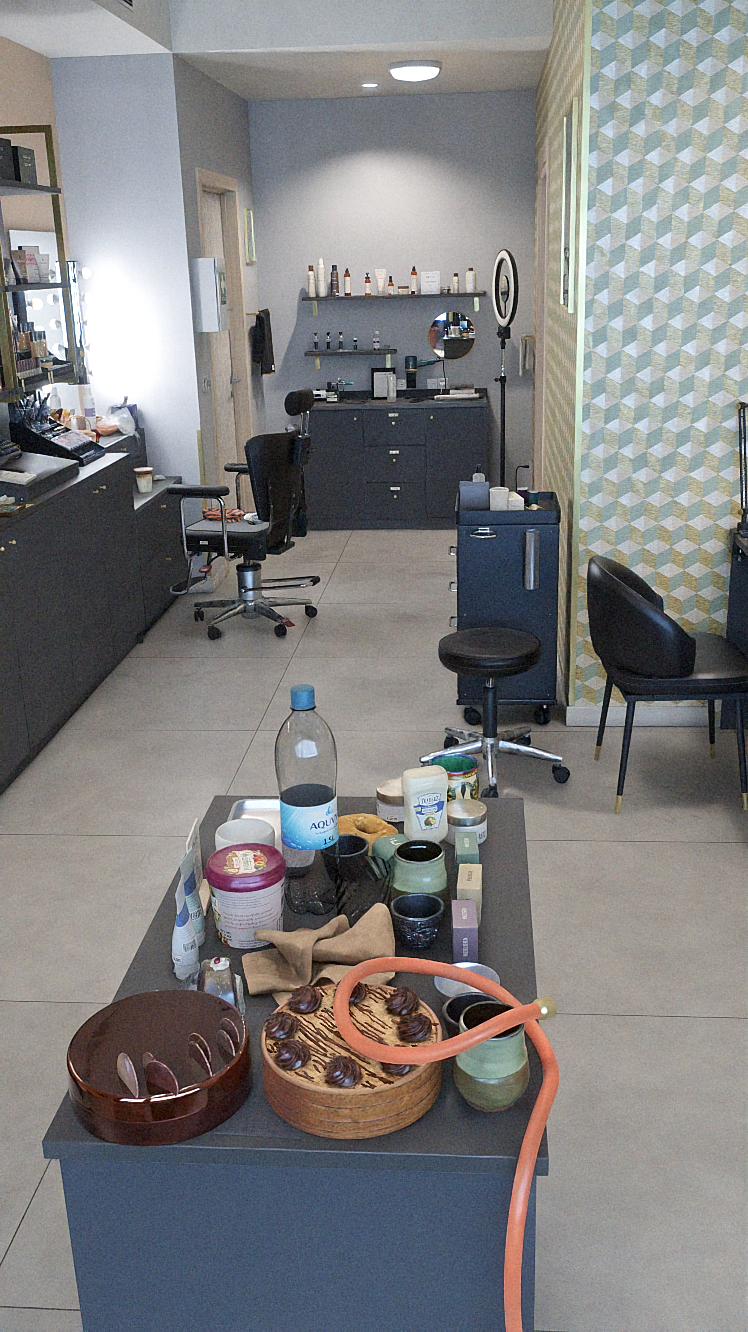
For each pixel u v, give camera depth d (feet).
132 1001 4.776
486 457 25.573
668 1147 7.954
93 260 20.023
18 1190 7.749
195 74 20.444
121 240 19.884
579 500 14.181
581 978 9.835
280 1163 4.279
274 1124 4.376
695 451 13.897
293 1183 4.352
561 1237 7.252
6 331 14.976
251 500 25.453
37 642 14.293
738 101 12.703
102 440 19.395
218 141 22.208
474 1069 4.342
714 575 14.343
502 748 13.587
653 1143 7.993
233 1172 4.358
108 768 14.229
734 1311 6.712
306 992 4.718
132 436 20.144
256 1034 4.890
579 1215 7.414
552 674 14.799
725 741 14.480
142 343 20.395
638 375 13.677
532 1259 4.376
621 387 13.734
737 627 14.417
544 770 13.817
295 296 26.103
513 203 25.151
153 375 20.553
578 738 14.699
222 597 21.373
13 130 16.582
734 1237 7.214
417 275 25.763
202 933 5.543
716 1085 8.530
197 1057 4.377
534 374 25.370
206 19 18.723
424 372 26.401
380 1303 4.499
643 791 13.205
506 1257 4.085
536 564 14.182
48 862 12.018
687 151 12.895
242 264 24.171
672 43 12.578
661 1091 8.485
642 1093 8.471
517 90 24.453
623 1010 9.404
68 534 15.360
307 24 18.632
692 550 14.268
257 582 19.397
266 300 26.179
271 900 5.466
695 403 13.725
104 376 20.625
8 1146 8.141
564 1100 8.424
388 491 25.975
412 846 5.770
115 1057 4.443
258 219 25.656
